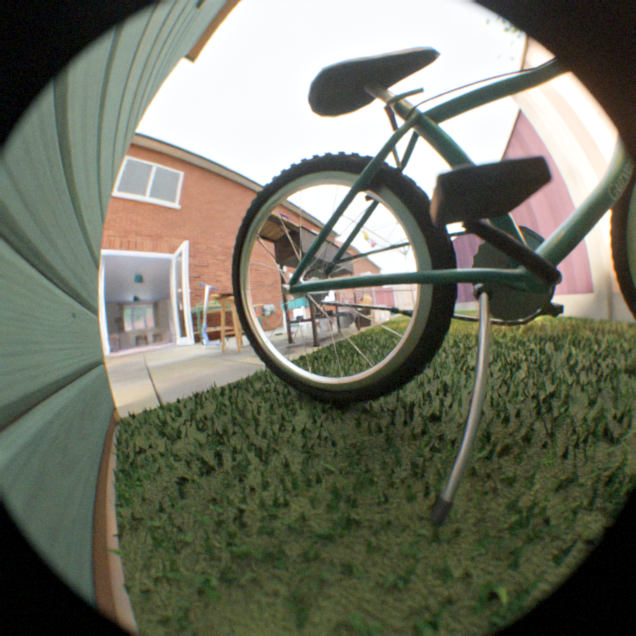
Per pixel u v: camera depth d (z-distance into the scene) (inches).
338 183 9.15
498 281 5.28
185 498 4.70
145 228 96.92
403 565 2.10
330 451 8.22
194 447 8.53
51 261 2.51
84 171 3.08
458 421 7.88
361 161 7.47
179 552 2.29
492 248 6.69
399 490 4.93
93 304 8.39
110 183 7.91
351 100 7.02
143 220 94.51
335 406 13.38
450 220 4.11
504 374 10.84
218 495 5.24
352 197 7.66
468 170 2.15
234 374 26.16
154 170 91.77
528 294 5.96
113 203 71.59
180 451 7.93
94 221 6.62
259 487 5.95
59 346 3.19
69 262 4.02
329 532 3.60
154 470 5.72
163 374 28.45
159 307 288.92
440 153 5.58
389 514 4.00
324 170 9.10
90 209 5.36
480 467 4.42
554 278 3.11
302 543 3.36
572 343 9.23
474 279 5.78
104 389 8.31
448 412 9.07
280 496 5.12
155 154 88.92
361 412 11.82
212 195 146.26
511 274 4.86
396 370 9.87
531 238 5.09
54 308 2.97
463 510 3.08
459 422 7.77
